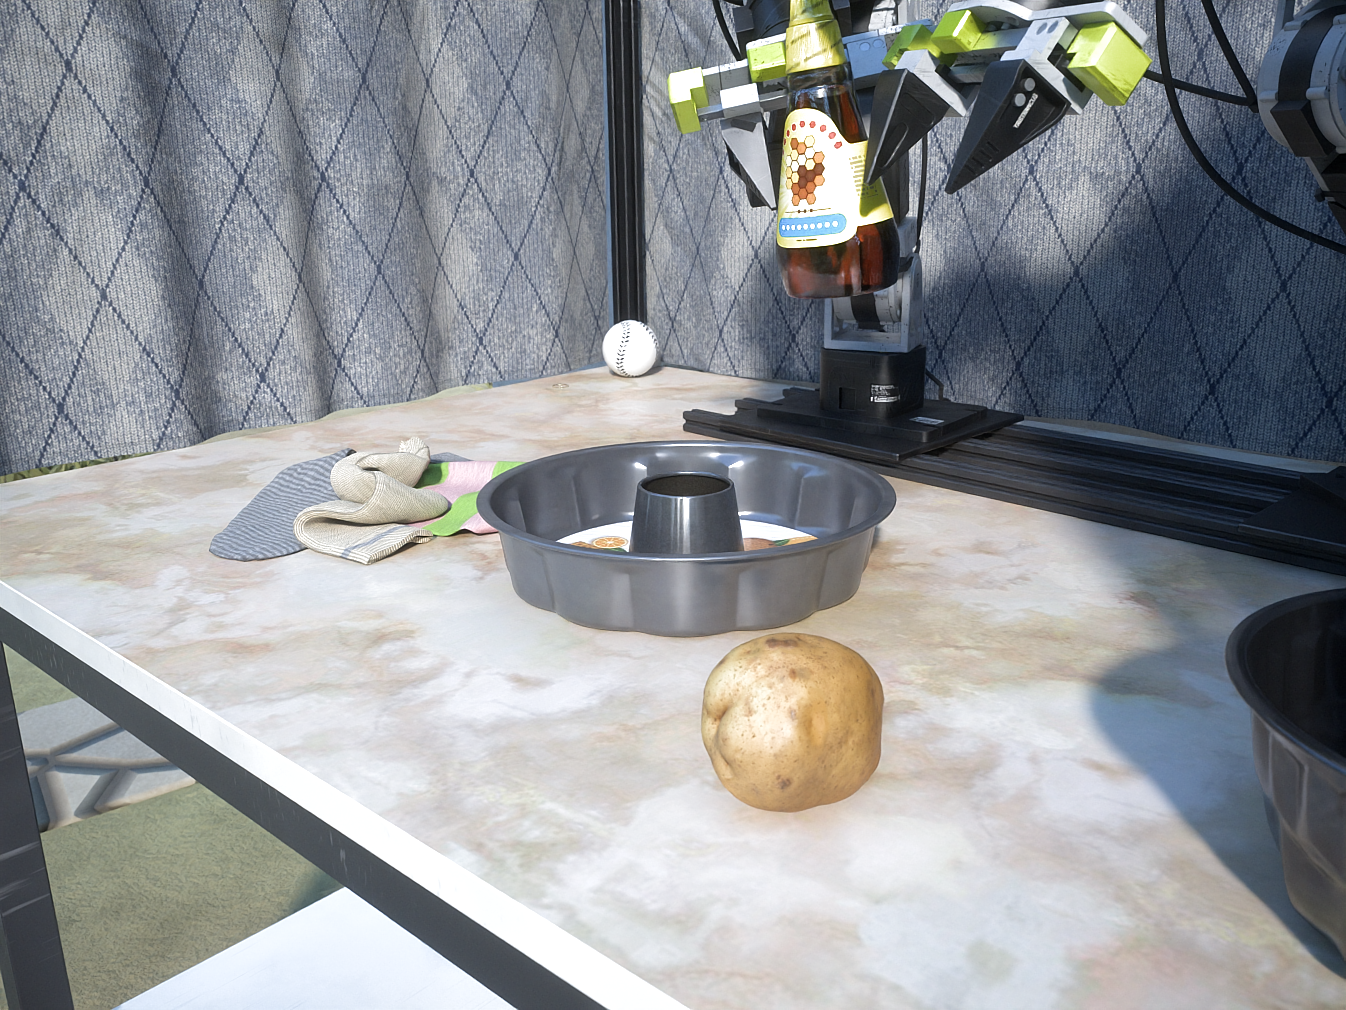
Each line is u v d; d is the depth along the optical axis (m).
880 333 1.094
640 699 0.590
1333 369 0.999
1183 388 1.092
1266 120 0.668
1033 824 0.477
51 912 1.051
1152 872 0.444
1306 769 0.359
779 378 1.417
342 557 0.795
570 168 1.440
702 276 1.456
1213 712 0.569
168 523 0.886
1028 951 0.401
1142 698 0.585
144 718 0.676
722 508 0.737
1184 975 0.389
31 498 0.957
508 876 0.447
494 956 0.470
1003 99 0.522
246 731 0.563
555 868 0.451
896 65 0.628
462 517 0.876
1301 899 0.388
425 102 1.287
